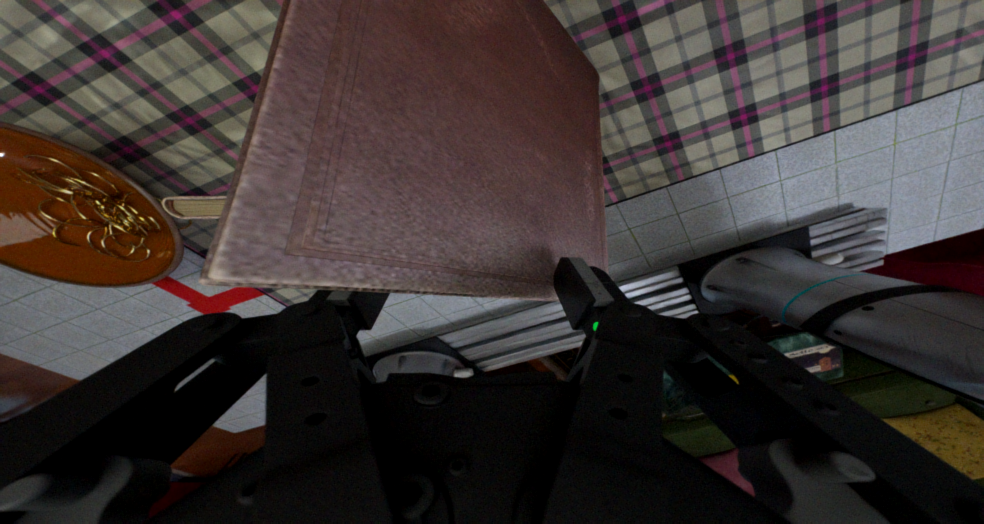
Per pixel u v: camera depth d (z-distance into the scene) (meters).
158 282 0.449
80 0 0.269
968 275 0.917
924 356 0.246
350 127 0.067
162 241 0.369
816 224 0.445
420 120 0.082
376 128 0.072
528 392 0.053
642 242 0.461
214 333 0.063
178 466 2.238
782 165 0.403
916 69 0.344
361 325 0.088
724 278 0.431
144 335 0.509
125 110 0.320
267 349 0.070
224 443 2.086
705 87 0.341
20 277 0.430
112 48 0.290
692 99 0.348
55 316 0.474
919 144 0.397
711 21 0.306
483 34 0.109
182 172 0.360
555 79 0.148
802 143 0.387
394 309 0.510
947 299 0.259
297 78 0.061
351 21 0.071
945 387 0.217
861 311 0.289
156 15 0.278
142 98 0.314
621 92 0.339
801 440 0.051
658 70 0.328
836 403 0.052
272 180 0.055
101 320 0.485
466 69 0.099
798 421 0.051
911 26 0.319
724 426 0.065
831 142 0.388
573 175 0.147
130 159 0.348
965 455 1.457
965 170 0.424
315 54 0.064
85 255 0.382
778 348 1.187
